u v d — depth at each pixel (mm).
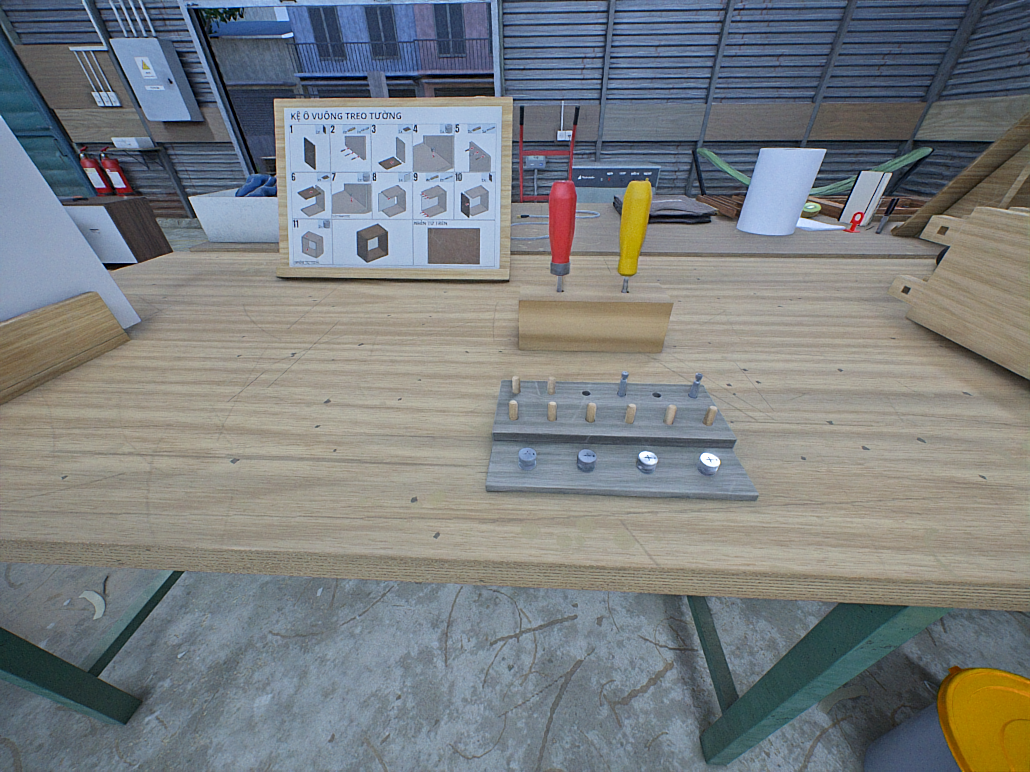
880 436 347
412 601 961
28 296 422
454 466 318
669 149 4133
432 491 296
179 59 3868
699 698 795
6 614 939
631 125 3944
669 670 836
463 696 799
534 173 4153
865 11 3441
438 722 764
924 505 283
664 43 3617
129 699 767
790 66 3681
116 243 2872
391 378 433
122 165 4501
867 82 3715
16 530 268
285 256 719
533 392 374
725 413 377
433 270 697
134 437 350
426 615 933
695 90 3828
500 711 778
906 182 4064
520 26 3613
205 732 752
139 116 4113
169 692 806
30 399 401
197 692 806
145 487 300
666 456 316
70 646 879
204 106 4113
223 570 274
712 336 519
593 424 333
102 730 755
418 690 808
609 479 295
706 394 370
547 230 1090
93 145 4371
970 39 3467
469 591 982
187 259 849
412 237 704
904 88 3739
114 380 431
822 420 367
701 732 750
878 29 3489
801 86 3756
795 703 493
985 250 447
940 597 247
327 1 3436
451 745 735
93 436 351
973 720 548
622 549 254
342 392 410
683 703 788
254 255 875
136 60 3690
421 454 330
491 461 312
